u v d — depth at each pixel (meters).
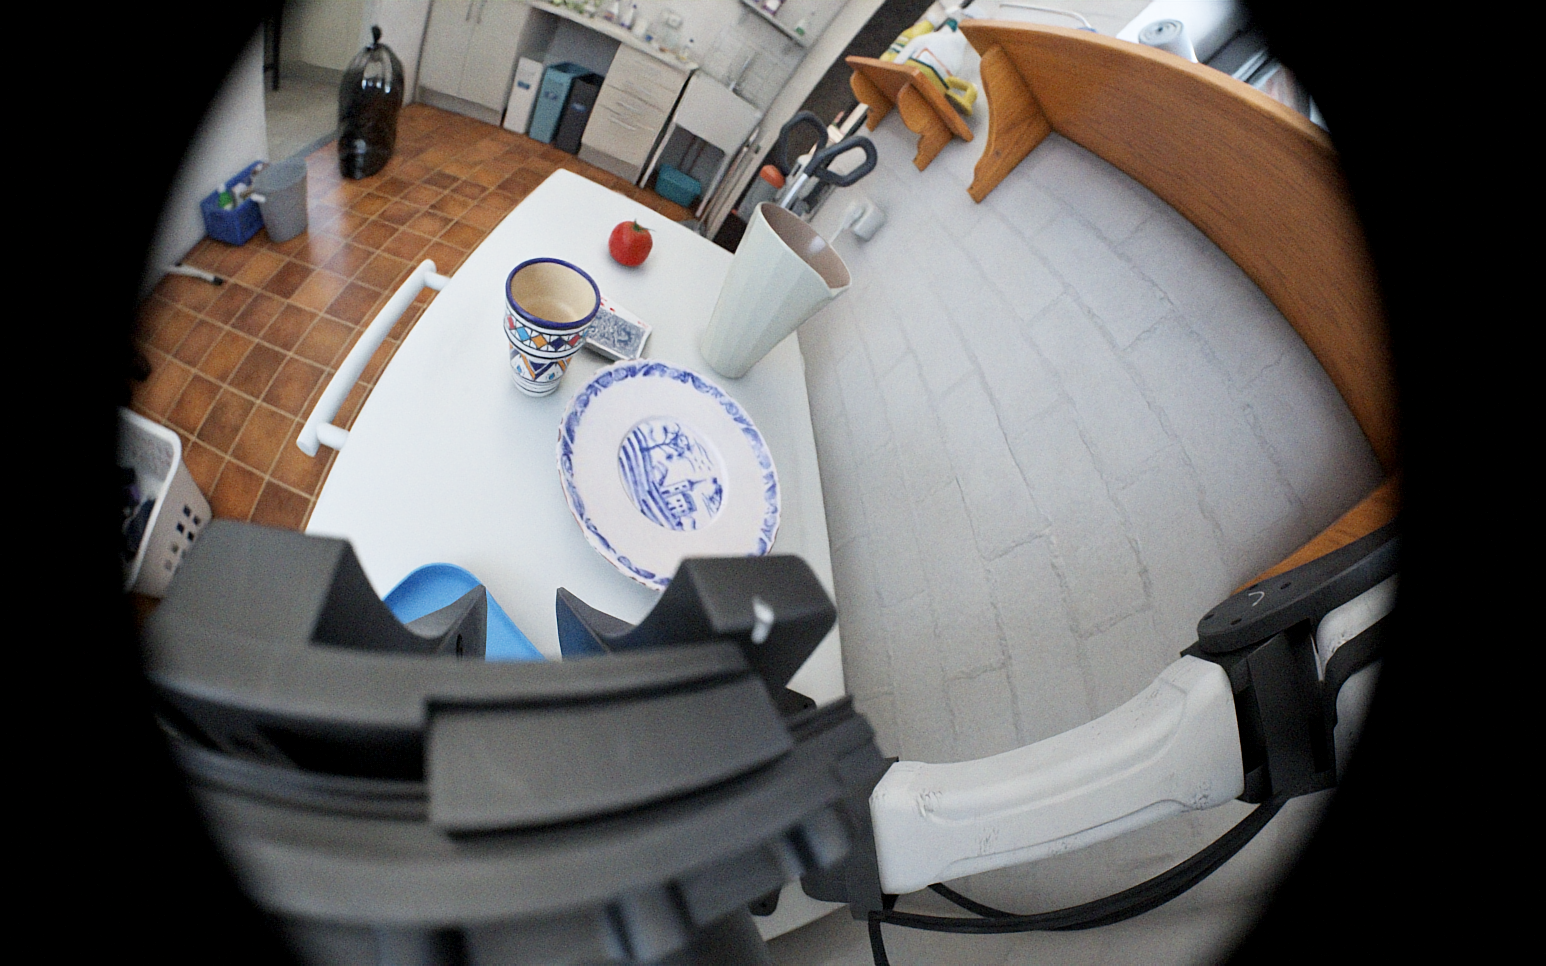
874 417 0.613
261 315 0.535
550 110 1.768
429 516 0.221
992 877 0.235
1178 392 0.223
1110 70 0.157
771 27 1.788
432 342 0.271
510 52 1.332
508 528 0.259
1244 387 0.160
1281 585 0.064
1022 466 0.374
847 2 1.605
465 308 0.307
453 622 0.063
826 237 0.920
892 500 0.537
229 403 0.416
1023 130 0.378
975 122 0.517
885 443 0.578
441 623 0.060
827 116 1.568
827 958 0.214
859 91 0.760
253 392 0.492
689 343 0.492
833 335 0.778
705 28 1.769
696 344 0.499
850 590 0.559
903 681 0.431
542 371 0.290
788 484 0.479
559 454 0.280
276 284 0.590
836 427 0.694
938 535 0.454
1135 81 0.139
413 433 0.233
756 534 0.378
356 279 0.852
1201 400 0.201
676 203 2.531
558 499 0.297
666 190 2.423
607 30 1.382
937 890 0.151
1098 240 0.310
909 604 0.462
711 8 1.647
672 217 2.382
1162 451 0.234
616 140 2.013
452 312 0.295
